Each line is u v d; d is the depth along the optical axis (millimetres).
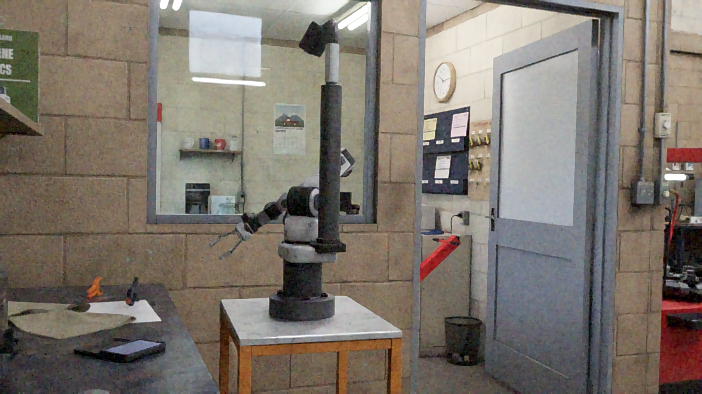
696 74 7450
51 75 2129
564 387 3256
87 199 2181
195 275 2319
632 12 3003
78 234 2177
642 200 3005
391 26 2564
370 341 1436
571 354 3201
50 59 2126
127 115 2221
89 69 2170
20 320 1462
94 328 1458
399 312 2619
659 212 3103
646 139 3059
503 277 3916
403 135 2601
